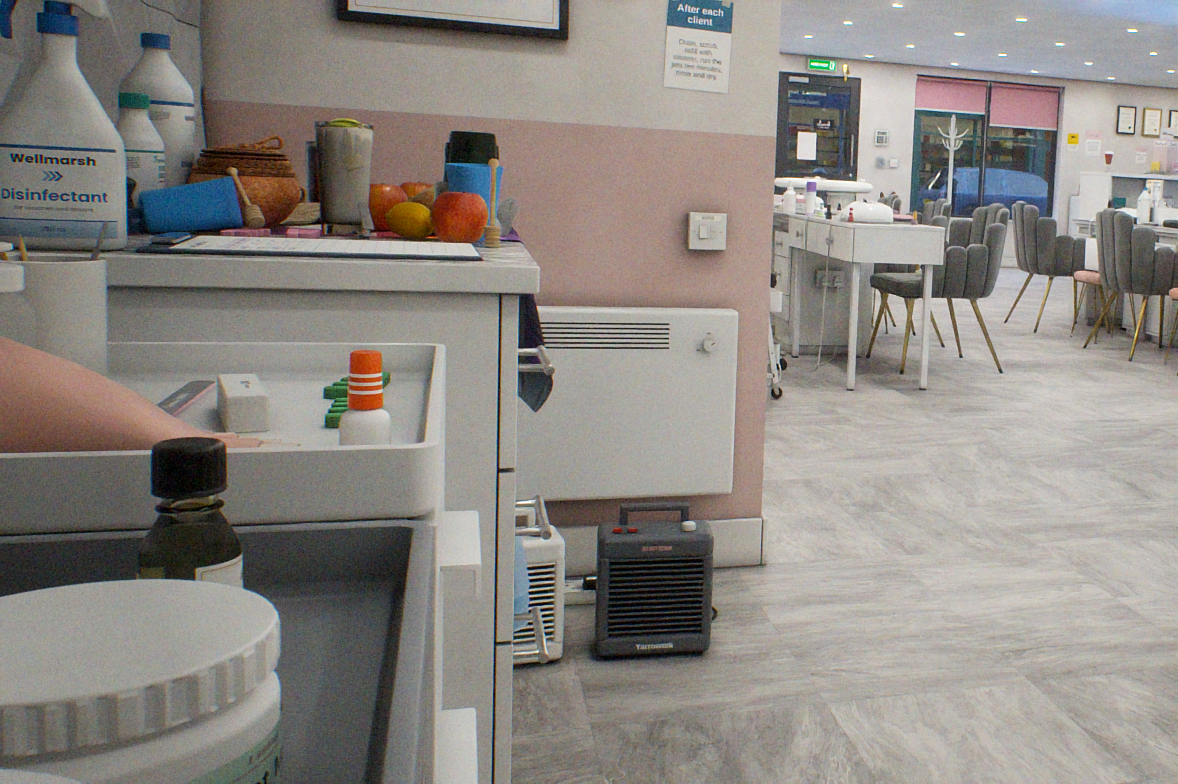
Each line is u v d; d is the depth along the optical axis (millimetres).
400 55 2681
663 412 2890
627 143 2871
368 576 545
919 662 2526
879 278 6553
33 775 250
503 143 2776
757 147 2979
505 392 1351
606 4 2819
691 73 2903
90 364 917
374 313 1293
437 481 711
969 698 2362
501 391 1349
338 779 382
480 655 1373
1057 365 6911
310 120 2634
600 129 2846
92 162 1214
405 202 1648
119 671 301
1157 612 2907
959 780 2035
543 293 2844
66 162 1204
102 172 1220
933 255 5747
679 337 2883
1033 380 6323
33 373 684
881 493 3873
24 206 1197
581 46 2811
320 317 1275
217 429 842
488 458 1351
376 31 2659
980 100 14826
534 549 2365
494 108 2761
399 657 402
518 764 2008
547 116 2803
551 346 2783
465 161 1986
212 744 310
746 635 2622
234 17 2563
